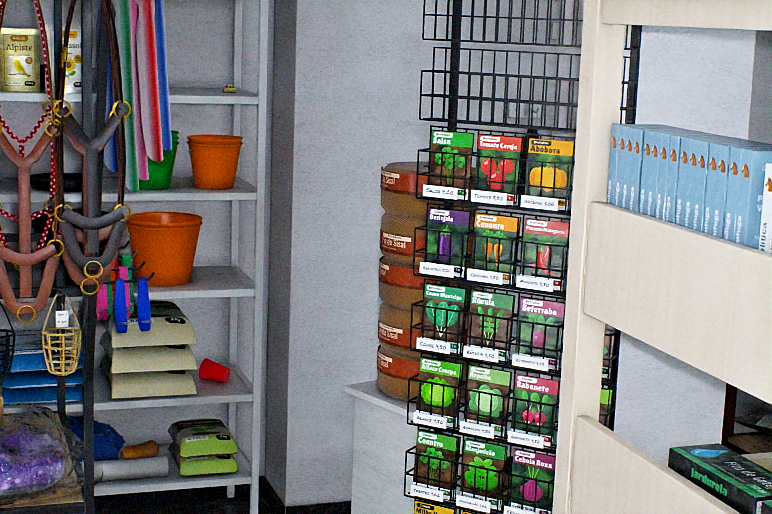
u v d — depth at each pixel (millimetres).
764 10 1631
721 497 1800
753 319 1670
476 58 4912
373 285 4605
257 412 4448
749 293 1677
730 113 2964
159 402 4334
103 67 2434
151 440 4641
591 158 2069
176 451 4565
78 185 4162
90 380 2809
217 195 4268
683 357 1831
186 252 4348
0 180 4368
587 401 2148
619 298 2000
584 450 2122
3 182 4323
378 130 4506
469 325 2814
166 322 4347
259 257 4351
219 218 4714
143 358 4324
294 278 4508
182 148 4625
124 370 4294
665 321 1874
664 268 1873
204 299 4751
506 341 2737
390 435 3392
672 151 1893
